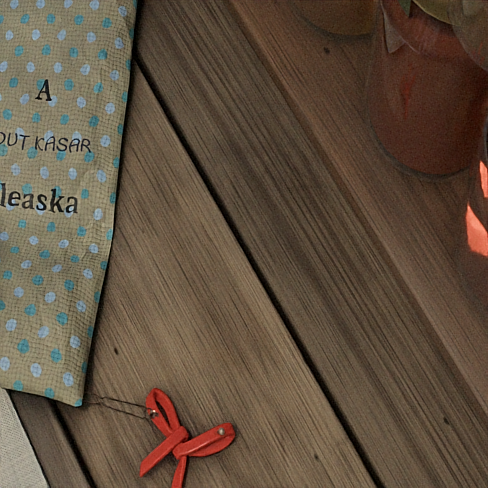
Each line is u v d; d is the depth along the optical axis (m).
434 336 0.559
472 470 0.681
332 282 0.728
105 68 0.766
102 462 0.683
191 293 0.725
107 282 0.728
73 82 0.763
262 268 0.732
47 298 0.701
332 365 0.707
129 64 0.776
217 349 0.711
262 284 0.742
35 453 0.684
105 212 0.740
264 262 0.734
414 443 0.688
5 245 0.729
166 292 0.725
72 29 0.774
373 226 0.576
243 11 0.626
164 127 0.772
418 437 0.689
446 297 0.561
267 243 0.739
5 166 0.752
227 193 0.753
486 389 0.543
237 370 0.705
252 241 0.739
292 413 0.695
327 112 0.601
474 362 0.548
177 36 0.800
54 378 0.680
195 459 0.684
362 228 0.743
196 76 0.788
